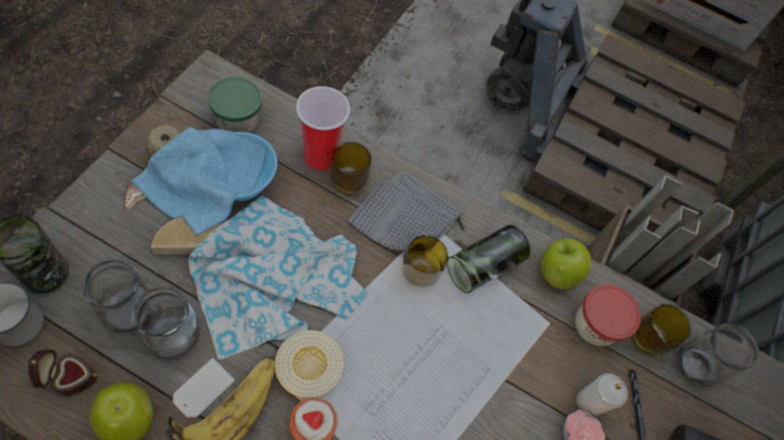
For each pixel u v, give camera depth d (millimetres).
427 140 2363
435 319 1171
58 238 1144
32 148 2120
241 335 1102
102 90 2272
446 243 1252
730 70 2687
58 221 1159
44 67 2281
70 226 1158
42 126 2165
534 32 2230
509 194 2297
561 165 2214
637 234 1719
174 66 2367
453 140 2381
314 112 1241
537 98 2228
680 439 1084
